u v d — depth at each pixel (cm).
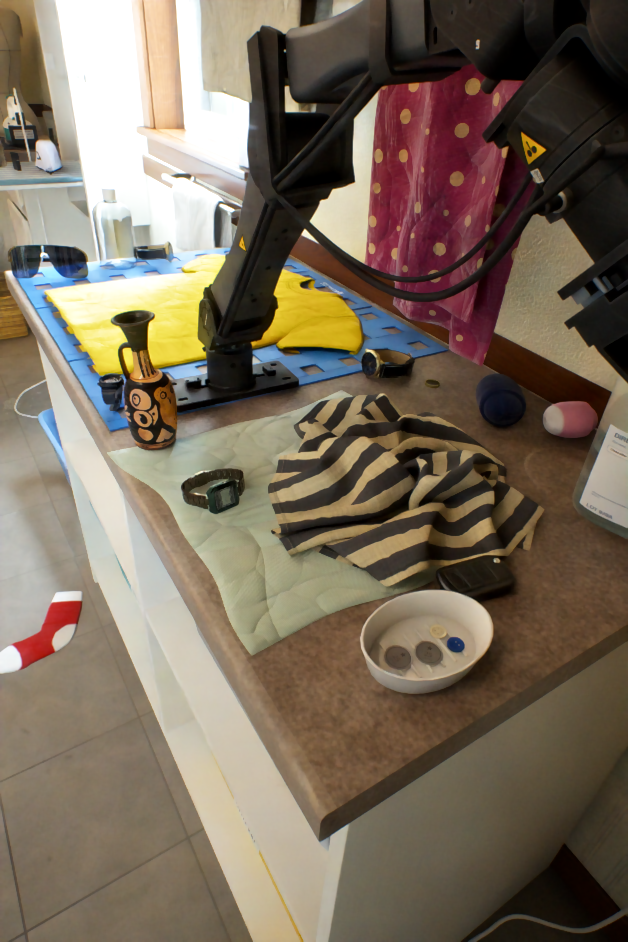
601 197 30.9
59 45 212.2
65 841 118.8
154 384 68.5
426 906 75.7
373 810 45.7
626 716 80.5
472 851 73.1
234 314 68.8
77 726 138.3
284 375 88.3
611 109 29.8
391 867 57.1
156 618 104.2
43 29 207.6
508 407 78.9
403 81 40.4
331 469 65.0
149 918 109.3
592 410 79.2
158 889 113.1
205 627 53.5
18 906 109.7
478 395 82.1
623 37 26.8
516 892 114.7
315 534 59.5
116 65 192.2
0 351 290.6
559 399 88.3
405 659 49.4
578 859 113.9
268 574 57.3
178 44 185.4
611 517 63.7
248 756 85.2
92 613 165.0
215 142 178.3
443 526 62.9
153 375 69.0
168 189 199.2
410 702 47.1
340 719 45.6
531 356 90.5
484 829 70.2
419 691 47.1
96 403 80.8
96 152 202.0
